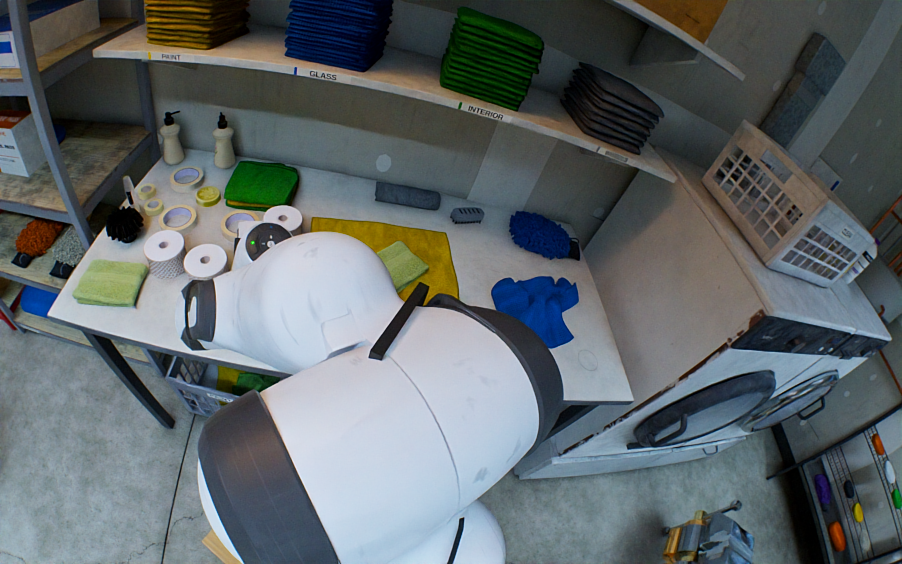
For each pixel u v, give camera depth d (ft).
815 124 3.240
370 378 0.548
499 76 2.440
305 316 0.664
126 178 2.494
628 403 2.995
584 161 3.910
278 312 0.663
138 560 2.827
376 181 4.047
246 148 3.684
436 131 3.659
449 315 0.736
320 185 3.750
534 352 0.679
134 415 3.986
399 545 0.484
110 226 2.394
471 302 3.242
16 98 2.690
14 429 3.016
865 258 3.042
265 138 3.617
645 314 3.353
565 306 3.463
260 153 3.743
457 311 0.756
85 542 2.652
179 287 2.506
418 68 2.722
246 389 4.543
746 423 3.983
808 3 2.211
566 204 4.357
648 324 3.286
